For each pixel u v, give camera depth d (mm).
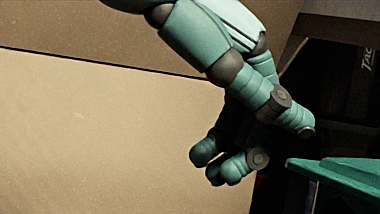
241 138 504
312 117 474
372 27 616
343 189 342
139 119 737
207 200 761
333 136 841
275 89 466
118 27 706
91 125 727
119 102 731
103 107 728
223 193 765
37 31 696
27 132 714
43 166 721
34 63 709
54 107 717
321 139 848
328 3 688
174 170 750
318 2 707
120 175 739
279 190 1033
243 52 469
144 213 748
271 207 1030
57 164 723
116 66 727
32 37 698
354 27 642
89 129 727
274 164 1236
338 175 353
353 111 847
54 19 693
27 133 714
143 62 727
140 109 736
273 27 729
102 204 737
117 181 738
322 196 367
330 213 378
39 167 720
